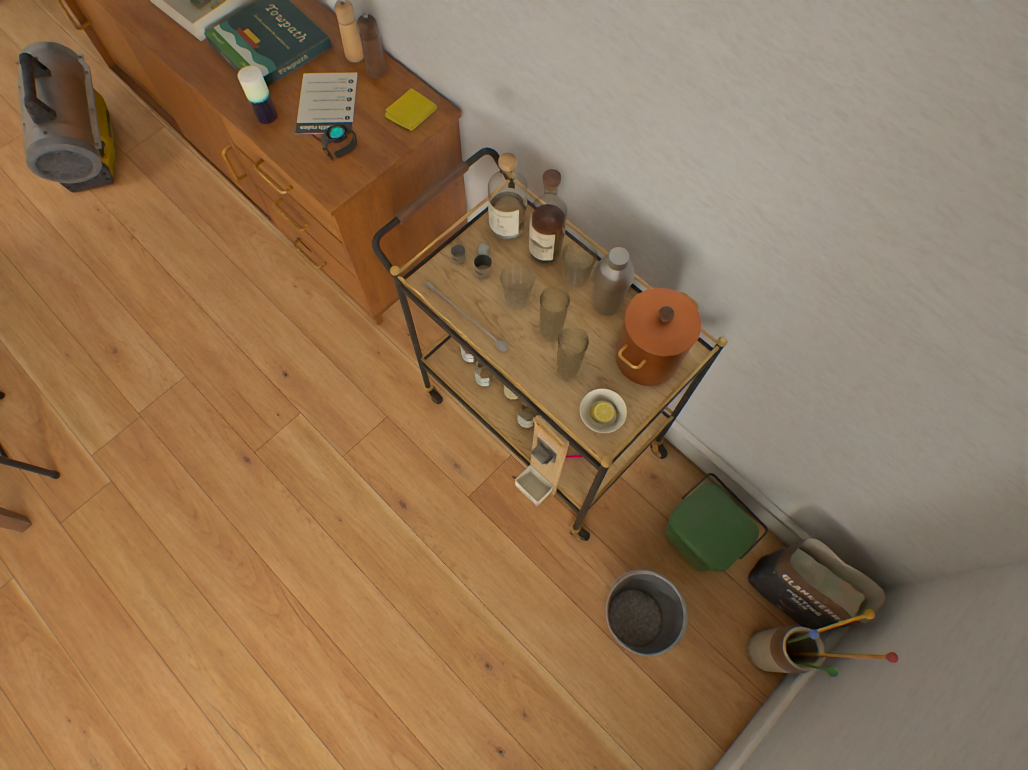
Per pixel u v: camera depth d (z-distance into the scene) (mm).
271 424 2357
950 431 1325
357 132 1818
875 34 913
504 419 2050
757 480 2078
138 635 2100
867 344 1331
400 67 1904
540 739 1984
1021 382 1123
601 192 1641
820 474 1788
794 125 1109
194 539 2210
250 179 2197
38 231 2667
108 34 2425
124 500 2261
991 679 1198
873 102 982
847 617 1792
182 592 2148
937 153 963
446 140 1900
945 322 1155
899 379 1331
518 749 1975
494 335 1632
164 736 1994
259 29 1917
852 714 1540
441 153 1925
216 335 2488
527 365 1602
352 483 2276
